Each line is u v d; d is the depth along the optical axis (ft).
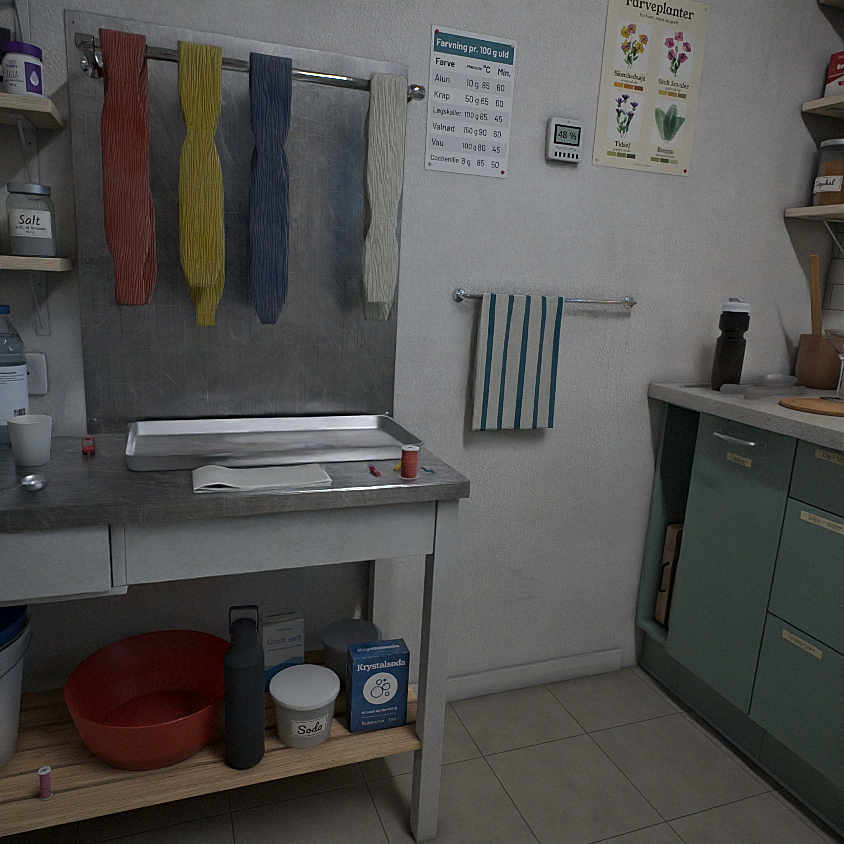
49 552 3.320
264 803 4.863
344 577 5.525
